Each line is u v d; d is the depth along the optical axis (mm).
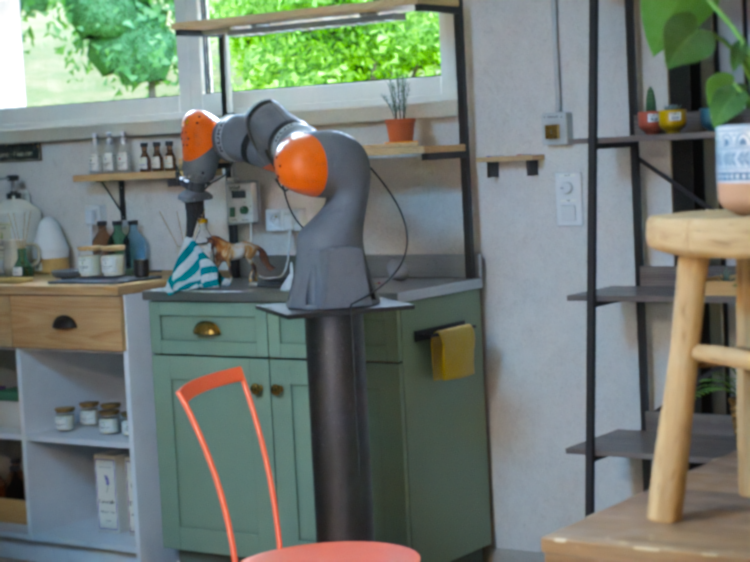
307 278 4301
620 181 4743
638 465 4794
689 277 2234
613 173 4753
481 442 5001
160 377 5136
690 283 2236
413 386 4699
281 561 3421
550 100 4842
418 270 5085
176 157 5641
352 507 4355
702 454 4315
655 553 2126
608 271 4790
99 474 5415
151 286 5225
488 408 5054
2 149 6082
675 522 2264
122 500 5407
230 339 4980
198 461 5093
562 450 4926
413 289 4687
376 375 4690
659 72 4647
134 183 5756
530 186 4904
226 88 5401
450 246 5075
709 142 4797
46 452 5497
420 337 4716
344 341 4322
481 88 4965
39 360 5470
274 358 4907
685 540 2162
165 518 5178
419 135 5100
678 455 2251
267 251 5464
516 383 4992
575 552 2190
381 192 5196
